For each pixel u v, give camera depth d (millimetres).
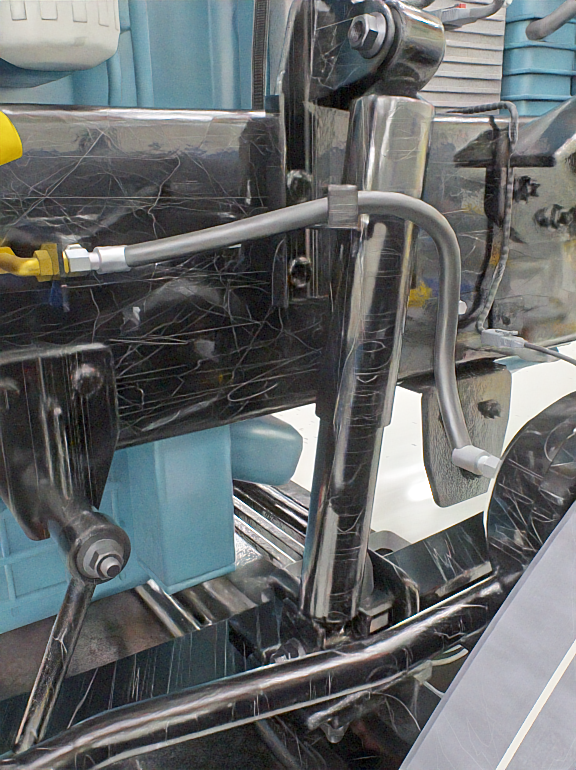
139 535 948
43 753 465
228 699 494
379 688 854
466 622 546
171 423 682
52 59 567
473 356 897
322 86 651
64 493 596
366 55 597
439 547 1016
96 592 968
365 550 697
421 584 935
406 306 645
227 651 813
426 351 849
